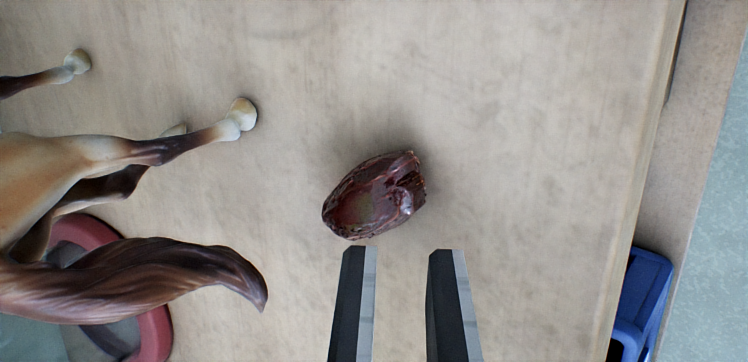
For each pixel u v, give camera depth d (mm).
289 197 278
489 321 243
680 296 1100
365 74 230
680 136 773
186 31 273
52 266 204
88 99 335
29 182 203
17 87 289
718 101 735
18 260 212
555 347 231
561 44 187
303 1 232
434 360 148
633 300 762
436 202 235
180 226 334
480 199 224
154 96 303
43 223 227
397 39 217
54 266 205
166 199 332
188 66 281
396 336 275
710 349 1107
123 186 248
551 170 204
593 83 186
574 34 183
